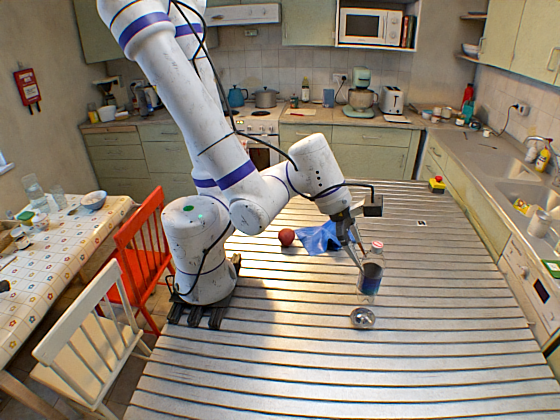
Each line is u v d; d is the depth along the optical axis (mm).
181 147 2379
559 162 1341
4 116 1595
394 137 2132
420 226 1236
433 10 2047
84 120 2412
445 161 1756
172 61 569
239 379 707
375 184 1542
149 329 1698
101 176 2636
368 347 776
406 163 2236
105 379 986
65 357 1044
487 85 2089
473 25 2051
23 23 1609
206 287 845
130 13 513
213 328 828
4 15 1479
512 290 1017
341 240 756
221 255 846
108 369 995
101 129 2334
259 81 2568
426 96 2461
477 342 763
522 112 1614
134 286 1237
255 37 2352
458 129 1998
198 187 871
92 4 1978
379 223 1254
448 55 2231
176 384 689
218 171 643
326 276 1006
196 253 776
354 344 786
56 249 1187
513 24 1278
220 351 775
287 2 1910
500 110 1930
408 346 769
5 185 1664
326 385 702
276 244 1152
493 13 1450
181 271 826
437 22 2095
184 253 773
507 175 1655
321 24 1975
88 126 2323
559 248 859
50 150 2057
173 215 757
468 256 1062
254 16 1865
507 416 569
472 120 2012
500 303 864
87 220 1377
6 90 1579
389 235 1184
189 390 678
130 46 542
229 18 1885
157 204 1349
